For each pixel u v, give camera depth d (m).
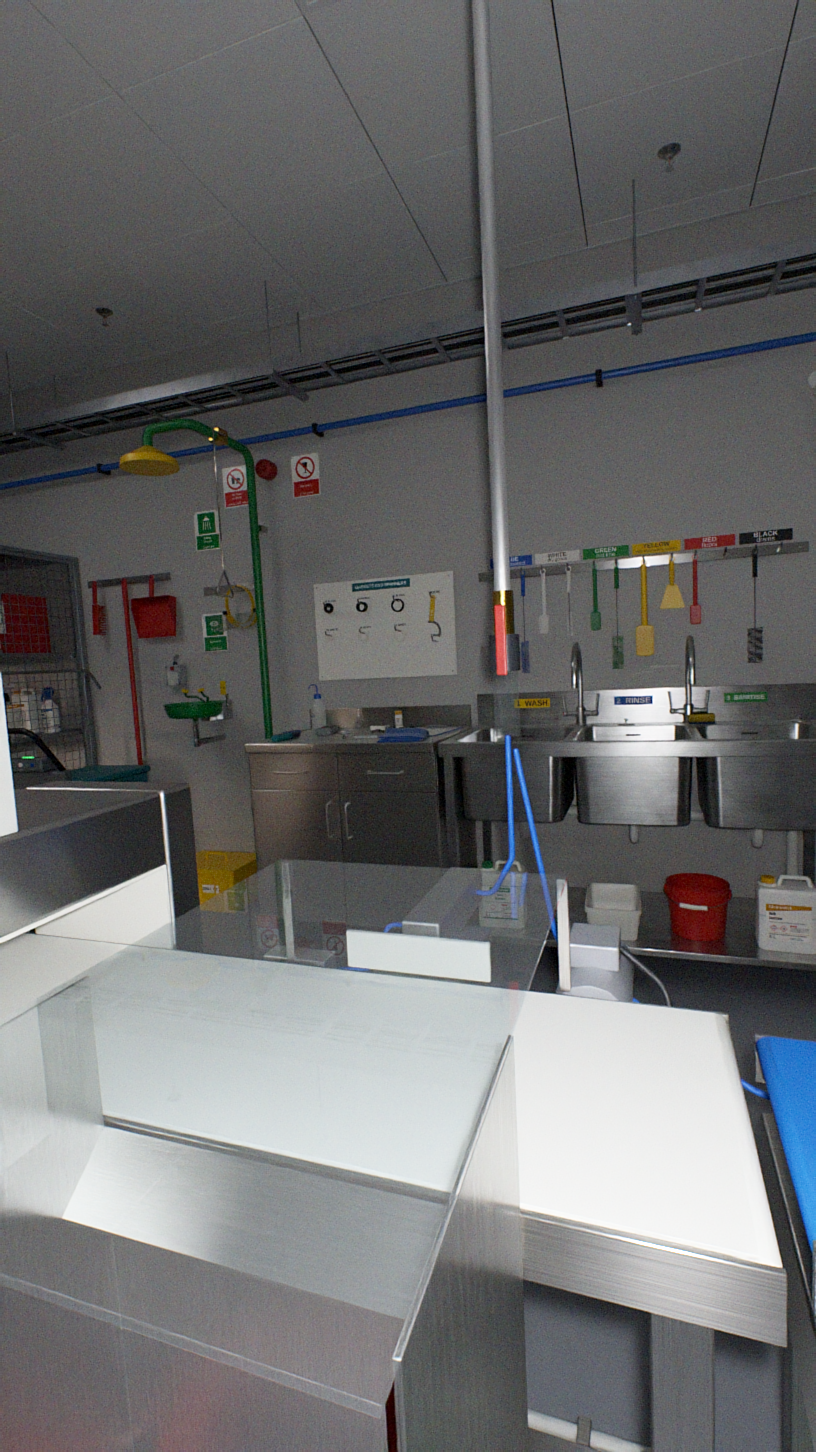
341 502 3.285
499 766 2.529
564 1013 0.713
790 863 2.730
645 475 2.820
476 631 3.131
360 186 2.361
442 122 2.099
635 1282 0.439
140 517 3.684
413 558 3.194
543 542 2.987
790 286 2.500
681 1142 0.518
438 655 3.187
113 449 3.696
